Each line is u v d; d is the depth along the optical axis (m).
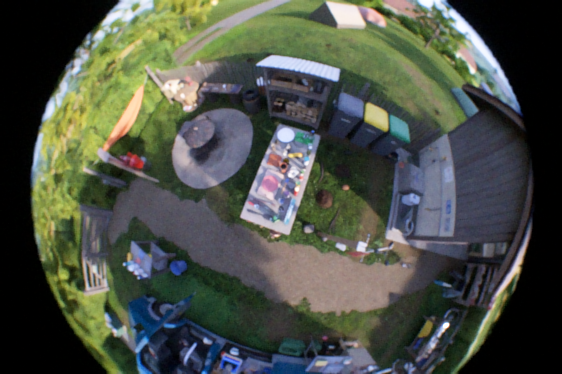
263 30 4.327
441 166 1.769
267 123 2.943
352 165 2.700
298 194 1.744
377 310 2.074
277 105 2.693
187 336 1.568
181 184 2.690
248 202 1.703
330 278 2.293
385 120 1.965
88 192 1.614
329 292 2.233
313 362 1.301
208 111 3.076
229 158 2.780
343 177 2.675
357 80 3.295
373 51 3.990
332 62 3.525
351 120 2.167
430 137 2.026
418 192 2.213
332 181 2.661
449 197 1.476
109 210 2.430
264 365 1.462
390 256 2.328
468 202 1.032
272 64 1.647
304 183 1.771
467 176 1.094
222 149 2.827
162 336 1.135
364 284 2.235
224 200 2.610
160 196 2.643
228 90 2.681
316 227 2.478
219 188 2.659
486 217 0.615
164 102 3.307
